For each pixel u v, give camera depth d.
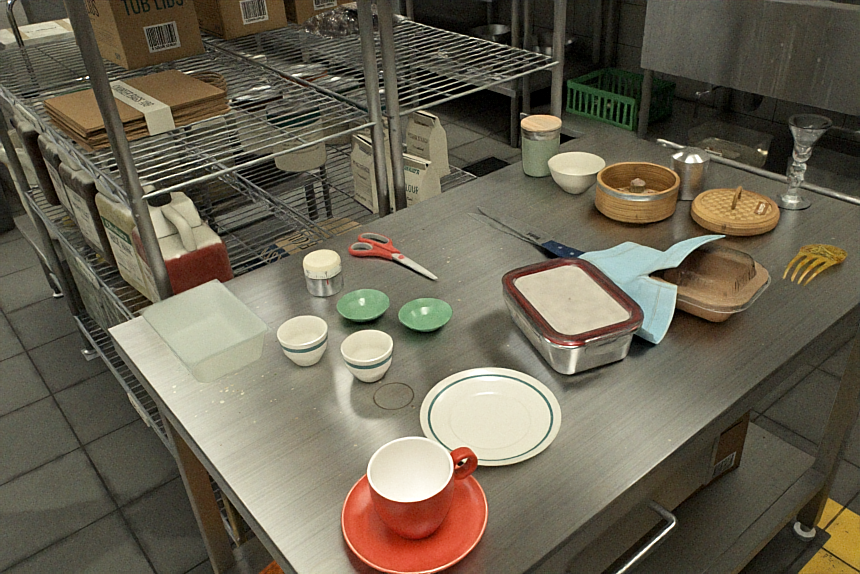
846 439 1.531
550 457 0.881
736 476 1.585
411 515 0.730
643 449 0.885
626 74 3.569
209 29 1.996
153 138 2.479
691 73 2.781
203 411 0.985
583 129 3.367
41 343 2.519
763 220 1.280
